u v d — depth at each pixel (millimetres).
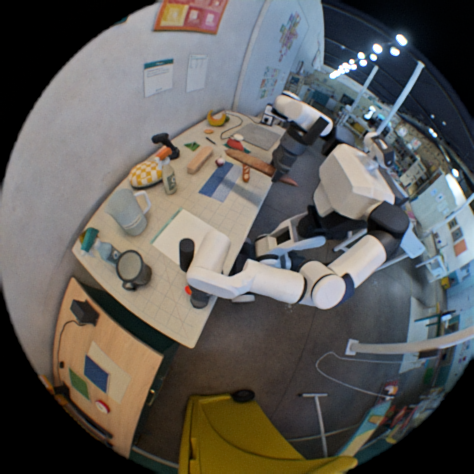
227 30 385
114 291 440
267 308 1418
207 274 277
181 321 472
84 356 291
